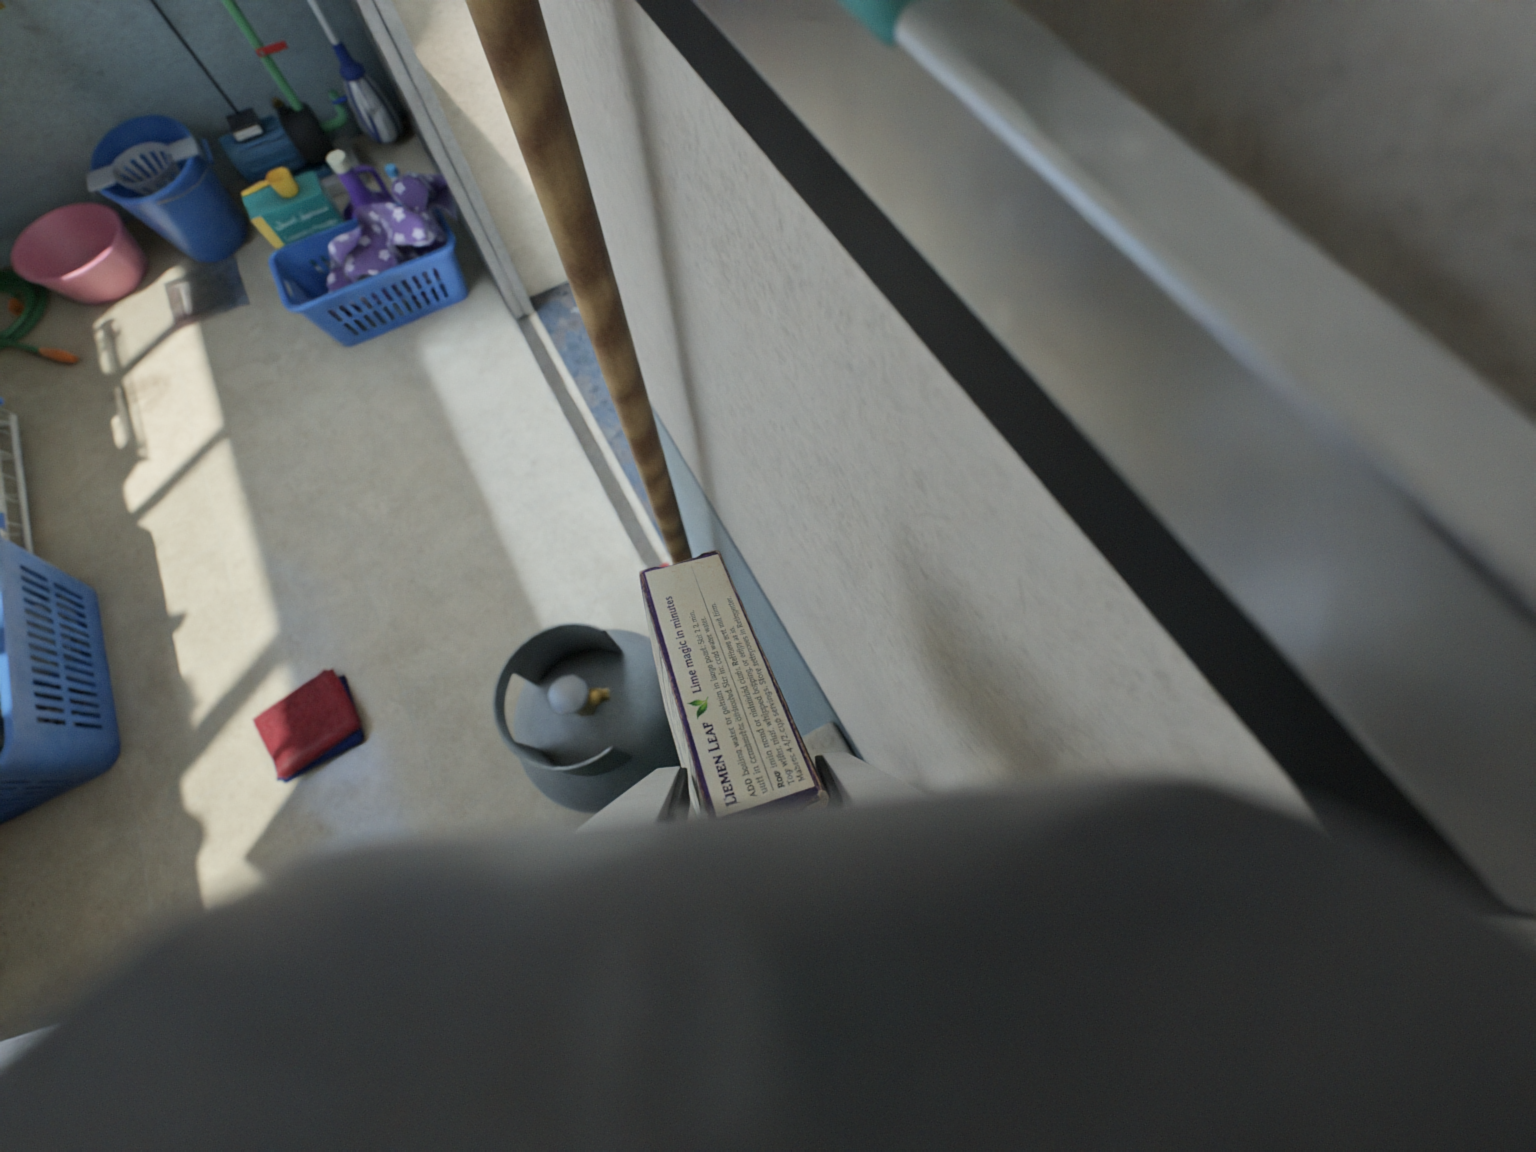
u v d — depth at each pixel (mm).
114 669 1464
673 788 149
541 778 948
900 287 79
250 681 1440
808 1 64
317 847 1304
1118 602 124
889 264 79
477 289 1852
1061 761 178
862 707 378
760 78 85
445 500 1595
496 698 823
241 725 1404
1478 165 55
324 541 1565
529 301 1768
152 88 1794
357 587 1516
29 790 1275
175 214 1756
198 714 1417
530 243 1694
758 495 362
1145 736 137
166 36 1725
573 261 282
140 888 1288
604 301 305
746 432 320
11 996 1226
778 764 145
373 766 1360
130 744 1398
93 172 1721
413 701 1409
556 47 301
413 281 1702
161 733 1404
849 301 164
